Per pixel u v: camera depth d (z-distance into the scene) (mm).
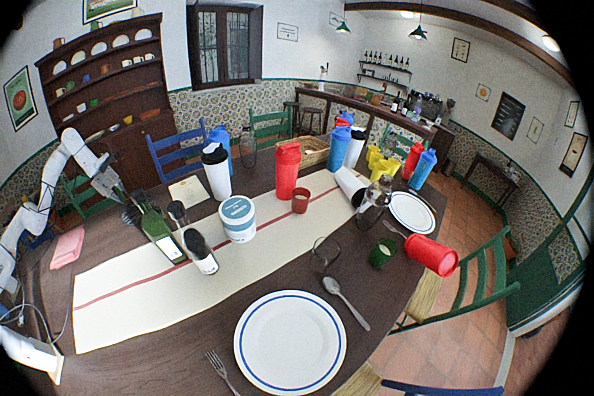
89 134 1192
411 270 425
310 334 311
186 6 1145
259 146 1307
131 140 1365
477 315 623
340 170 728
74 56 556
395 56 2449
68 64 553
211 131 620
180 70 1577
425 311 519
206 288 389
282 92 2659
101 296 288
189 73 1671
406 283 394
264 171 817
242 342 284
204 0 1130
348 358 261
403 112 1583
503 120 1135
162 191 679
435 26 1369
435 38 1534
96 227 477
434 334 668
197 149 1033
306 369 246
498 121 1238
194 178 757
